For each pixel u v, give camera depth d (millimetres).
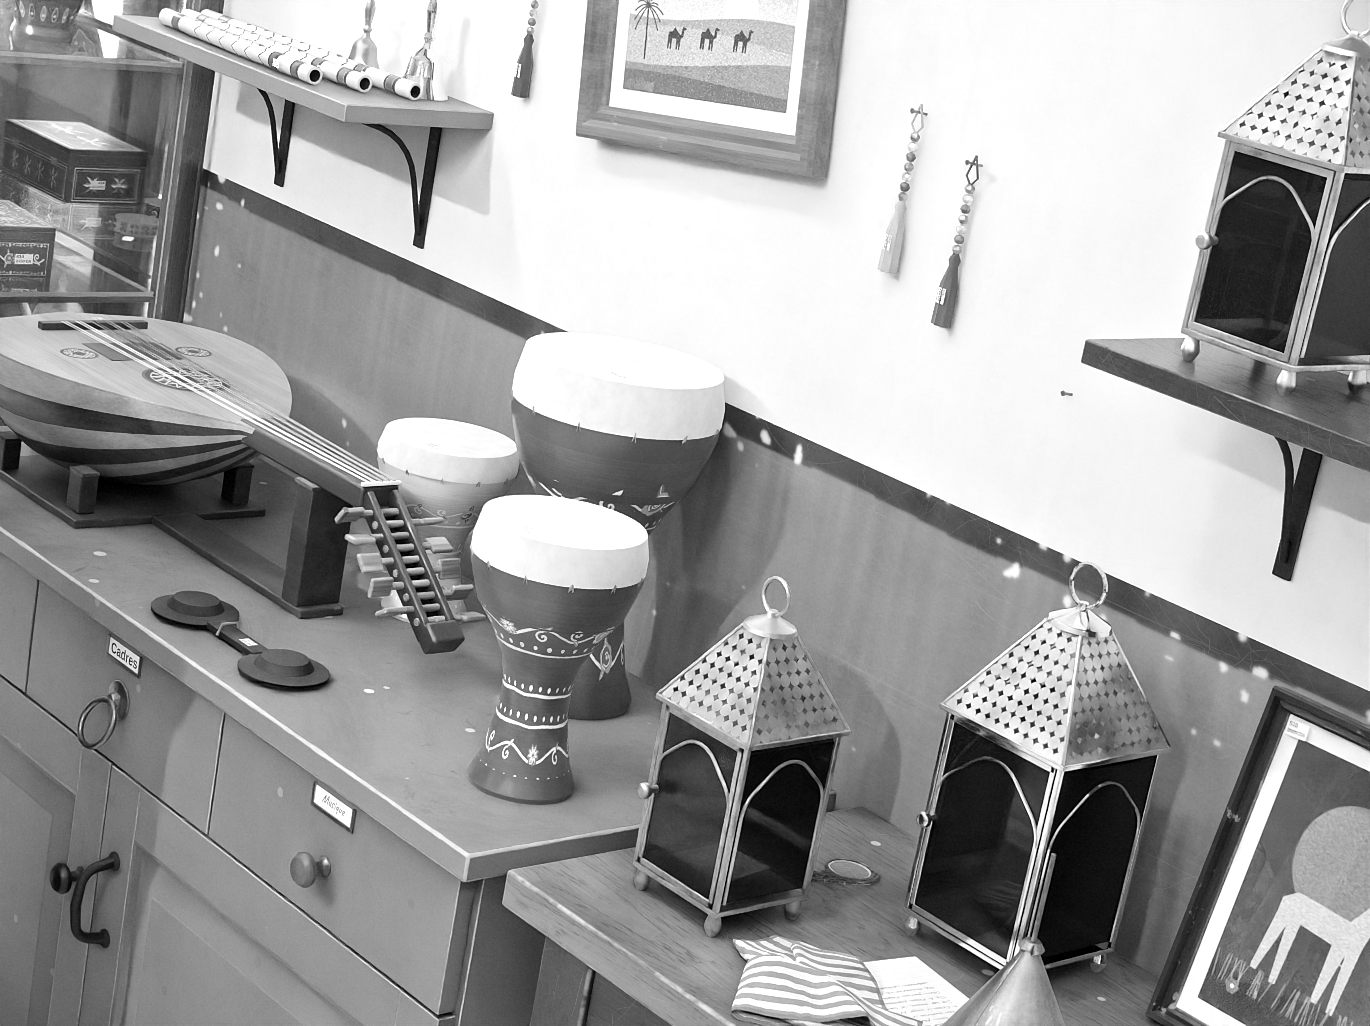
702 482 2759
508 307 2983
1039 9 2390
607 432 2565
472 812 2422
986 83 2441
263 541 3056
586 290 2881
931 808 2298
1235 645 2269
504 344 2992
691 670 2269
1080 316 2375
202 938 2703
